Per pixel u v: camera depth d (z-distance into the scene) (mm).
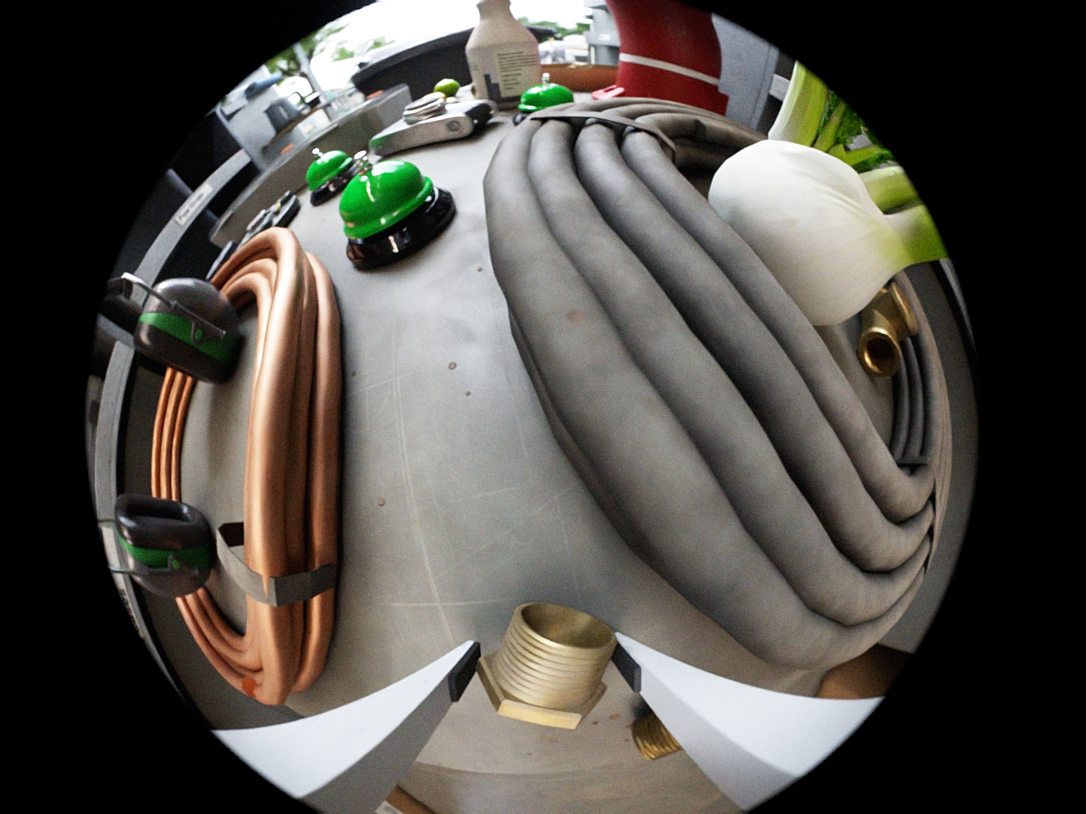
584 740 61
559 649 50
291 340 72
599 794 152
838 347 88
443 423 98
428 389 102
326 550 80
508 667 53
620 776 173
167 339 51
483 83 141
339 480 94
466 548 88
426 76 420
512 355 101
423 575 86
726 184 68
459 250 118
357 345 111
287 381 70
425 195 104
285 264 77
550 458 92
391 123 195
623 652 56
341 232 140
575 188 54
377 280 120
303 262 90
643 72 106
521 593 83
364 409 103
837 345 89
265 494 56
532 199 54
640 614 77
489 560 86
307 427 84
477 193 130
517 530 88
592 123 69
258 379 61
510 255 51
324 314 101
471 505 91
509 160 60
